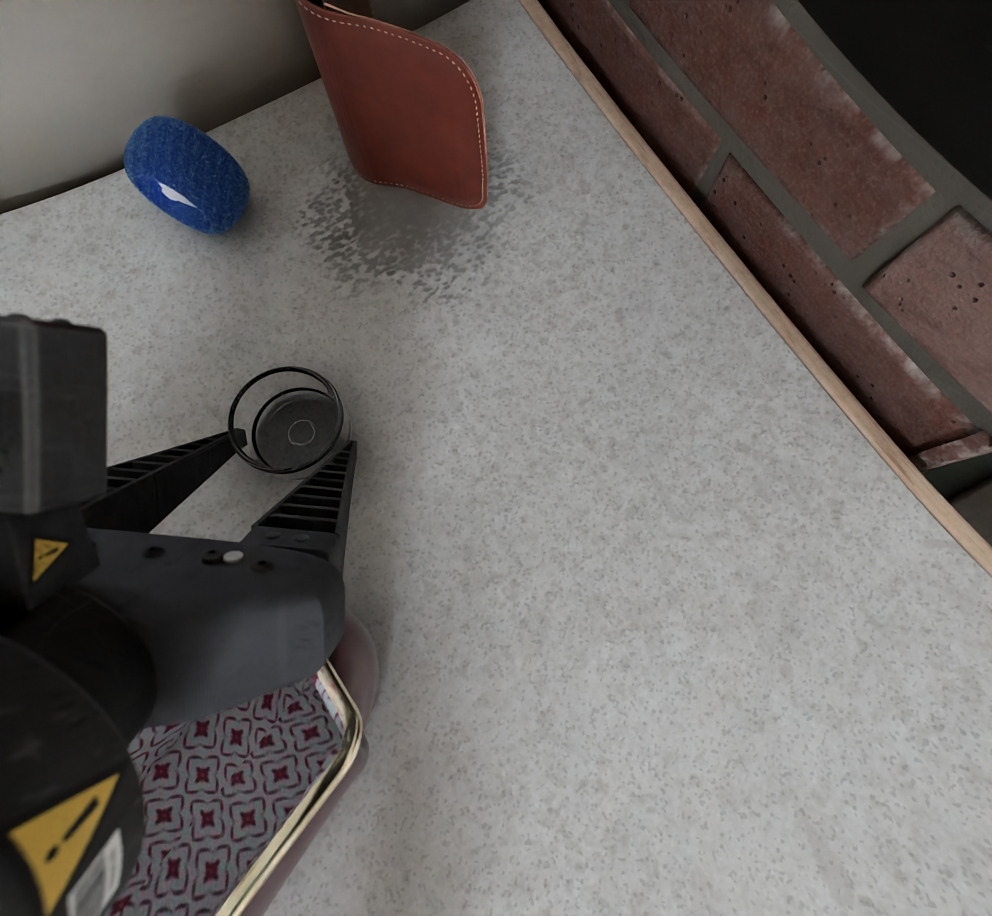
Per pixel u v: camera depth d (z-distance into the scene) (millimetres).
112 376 358
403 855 293
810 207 327
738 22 311
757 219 364
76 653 146
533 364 355
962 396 312
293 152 395
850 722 304
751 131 335
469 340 360
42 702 117
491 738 305
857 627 315
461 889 289
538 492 335
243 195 361
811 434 341
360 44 291
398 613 321
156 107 391
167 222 383
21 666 118
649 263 370
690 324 359
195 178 333
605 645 314
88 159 399
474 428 346
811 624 315
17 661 118
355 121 339
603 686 310
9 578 142
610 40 403
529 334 360
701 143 375
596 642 315
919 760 300
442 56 279
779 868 290
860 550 324
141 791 131
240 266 375
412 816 297
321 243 378
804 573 322
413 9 426
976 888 290
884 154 281
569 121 397
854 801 296
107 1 343
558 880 289
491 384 352
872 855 291
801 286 361
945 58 199
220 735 306
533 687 310
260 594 174
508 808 297
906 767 299
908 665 310
